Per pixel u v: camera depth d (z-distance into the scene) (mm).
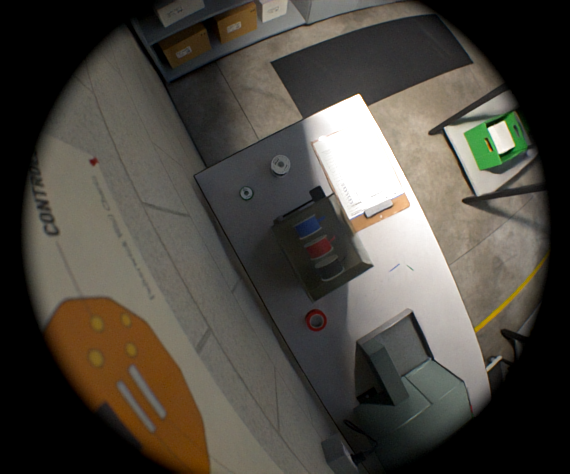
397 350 732
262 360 464
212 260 508
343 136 736
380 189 744
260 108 1573
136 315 184
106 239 195
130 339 162
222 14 1262
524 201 1755
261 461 225
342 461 437
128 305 181
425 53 1690
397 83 1659
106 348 136
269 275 714
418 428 525
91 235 177
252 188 714
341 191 733
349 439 727
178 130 1058
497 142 1426
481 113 1530
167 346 201
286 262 719
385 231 747
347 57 1630
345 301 732
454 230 1680
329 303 728
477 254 1696
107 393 116
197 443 160
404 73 1667
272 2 1342
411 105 1669
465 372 768
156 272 259
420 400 607
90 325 133
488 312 1701
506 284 1721
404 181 756
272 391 411
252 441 237
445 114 1694
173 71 1428
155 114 705
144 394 144
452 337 764
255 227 713
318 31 1620
